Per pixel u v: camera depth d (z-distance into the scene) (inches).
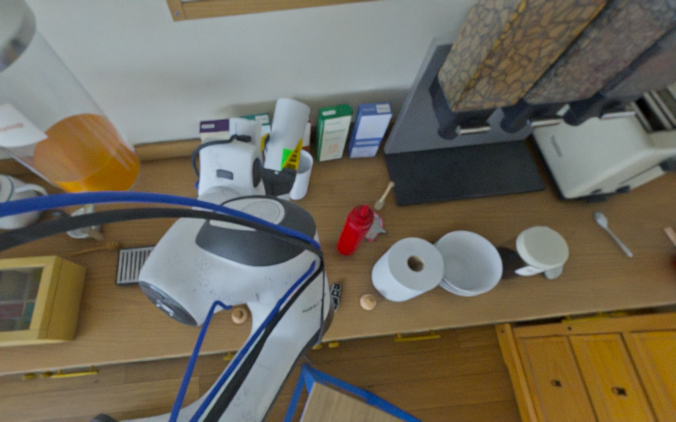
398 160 29.21
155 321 25.20
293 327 10.73
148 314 25.43
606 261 25.66
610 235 26.46
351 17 20.14
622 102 19.54
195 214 5.03
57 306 23.37
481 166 28.64
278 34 20.73
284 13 19.48
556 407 45.93
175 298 8.76
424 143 28.48
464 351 56.59
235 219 5.90
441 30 21.64
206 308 9.25
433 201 27.66
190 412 8.63
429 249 21.85
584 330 41.04
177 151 30.18
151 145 29.27
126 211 4.04
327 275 26.08
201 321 9.79
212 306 8.00
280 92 25.40
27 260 23.49
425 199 27.60
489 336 57.38
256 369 10.21
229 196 11.54
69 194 3.57
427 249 21.86
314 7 19.32
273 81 24.30
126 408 55.18
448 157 29.13
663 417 32.57
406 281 21.08
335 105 27.40
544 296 24.80
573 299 24.64
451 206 28.00
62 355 24.49
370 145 28.57
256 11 18.60
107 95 23.97
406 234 27.17
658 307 57.35
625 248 25.58
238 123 11.99
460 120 19.61
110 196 3.95
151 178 30.28
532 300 24.72
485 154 29.10
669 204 27.31
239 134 12.23
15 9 12.21
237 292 8.96
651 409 33.64
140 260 27.02
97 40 19.89
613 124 22.44
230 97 25.37
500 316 24.37
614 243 26.19
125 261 26.57
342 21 20.33
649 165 22.33
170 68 22.31
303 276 8.62
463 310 24.64
